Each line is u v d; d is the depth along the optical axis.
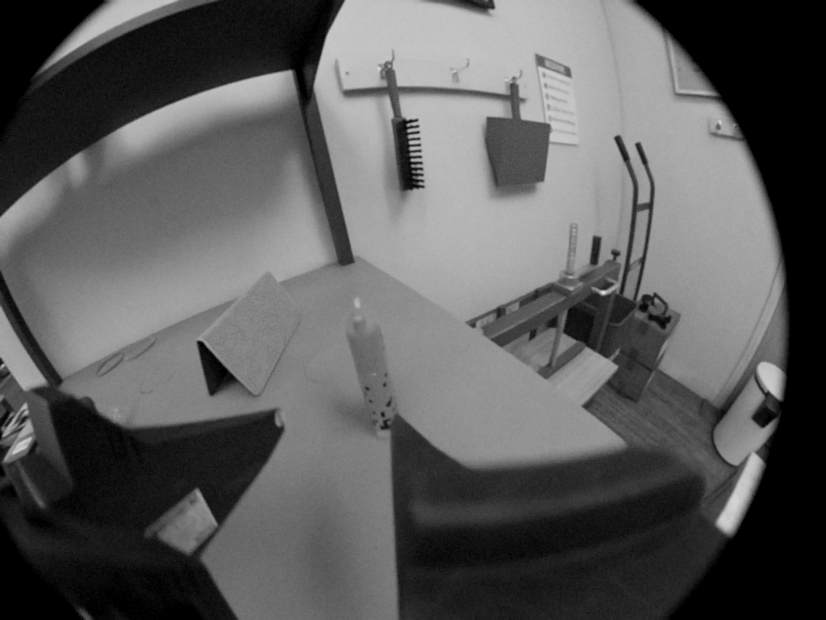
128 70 0.154
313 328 0.363
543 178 0.675
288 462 0.189
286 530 0.141
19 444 0.202
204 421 0.070
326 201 0.495
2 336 0.295
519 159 0.601
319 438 0.206
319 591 0.106
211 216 0.464
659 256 0.881
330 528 0.140
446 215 0.661
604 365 0.619
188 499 0.053
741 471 0.070
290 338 0.353
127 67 0.147
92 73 0.117
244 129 0.412
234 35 0.191
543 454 0.150
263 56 0.270
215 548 0.129
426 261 0.701
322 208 0.545
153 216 0.412
